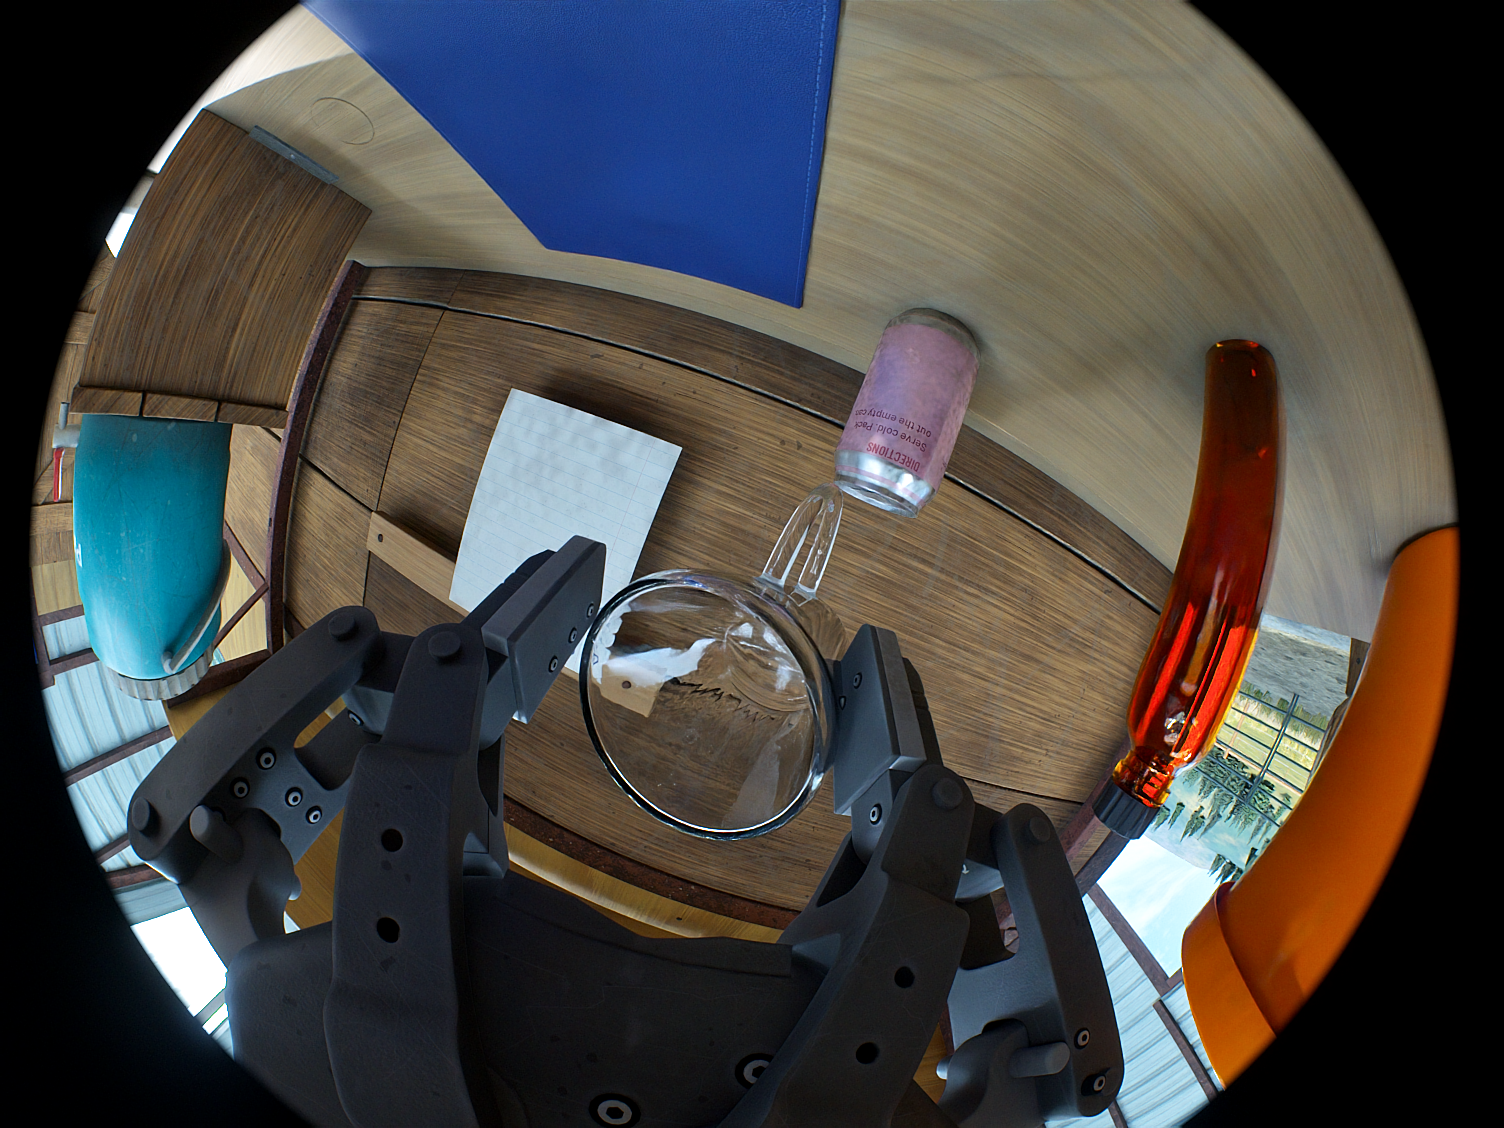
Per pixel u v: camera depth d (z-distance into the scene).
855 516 0.364
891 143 0.095
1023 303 0.149
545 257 0.289
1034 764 0.380
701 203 0.171
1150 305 0.093
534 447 0.342
